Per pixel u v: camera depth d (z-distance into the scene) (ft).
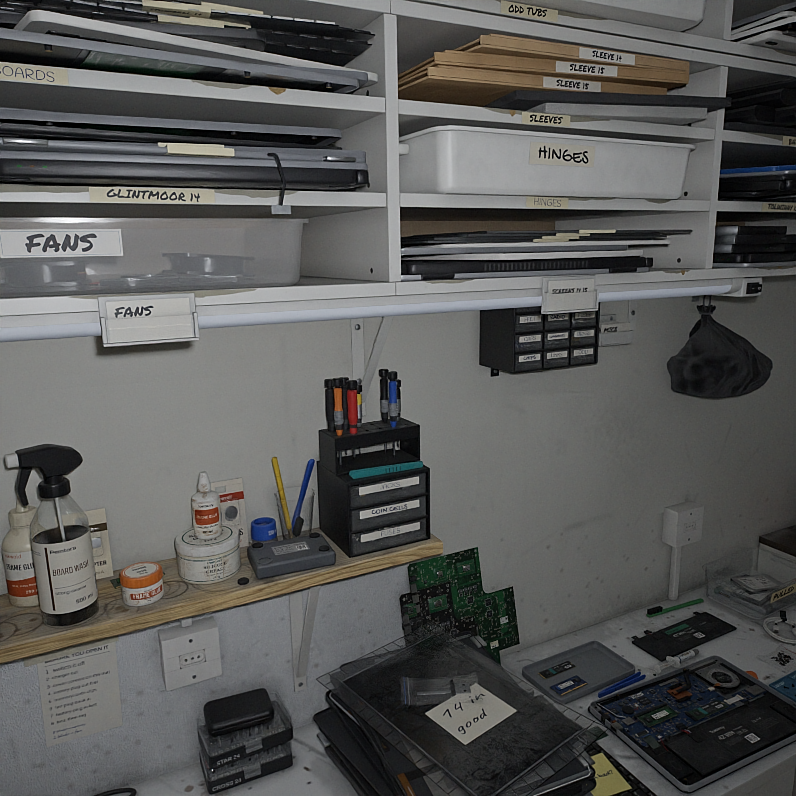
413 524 3.519
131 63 1.907
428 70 2.316
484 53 2.385
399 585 4.090
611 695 4.083
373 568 3.382
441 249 2.579
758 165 4.147
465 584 4.265
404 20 2.358
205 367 3.319
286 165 2.039
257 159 2.004
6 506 3.025
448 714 3.227
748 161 3.935
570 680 4.280
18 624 2.826
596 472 4.687
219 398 3.379
